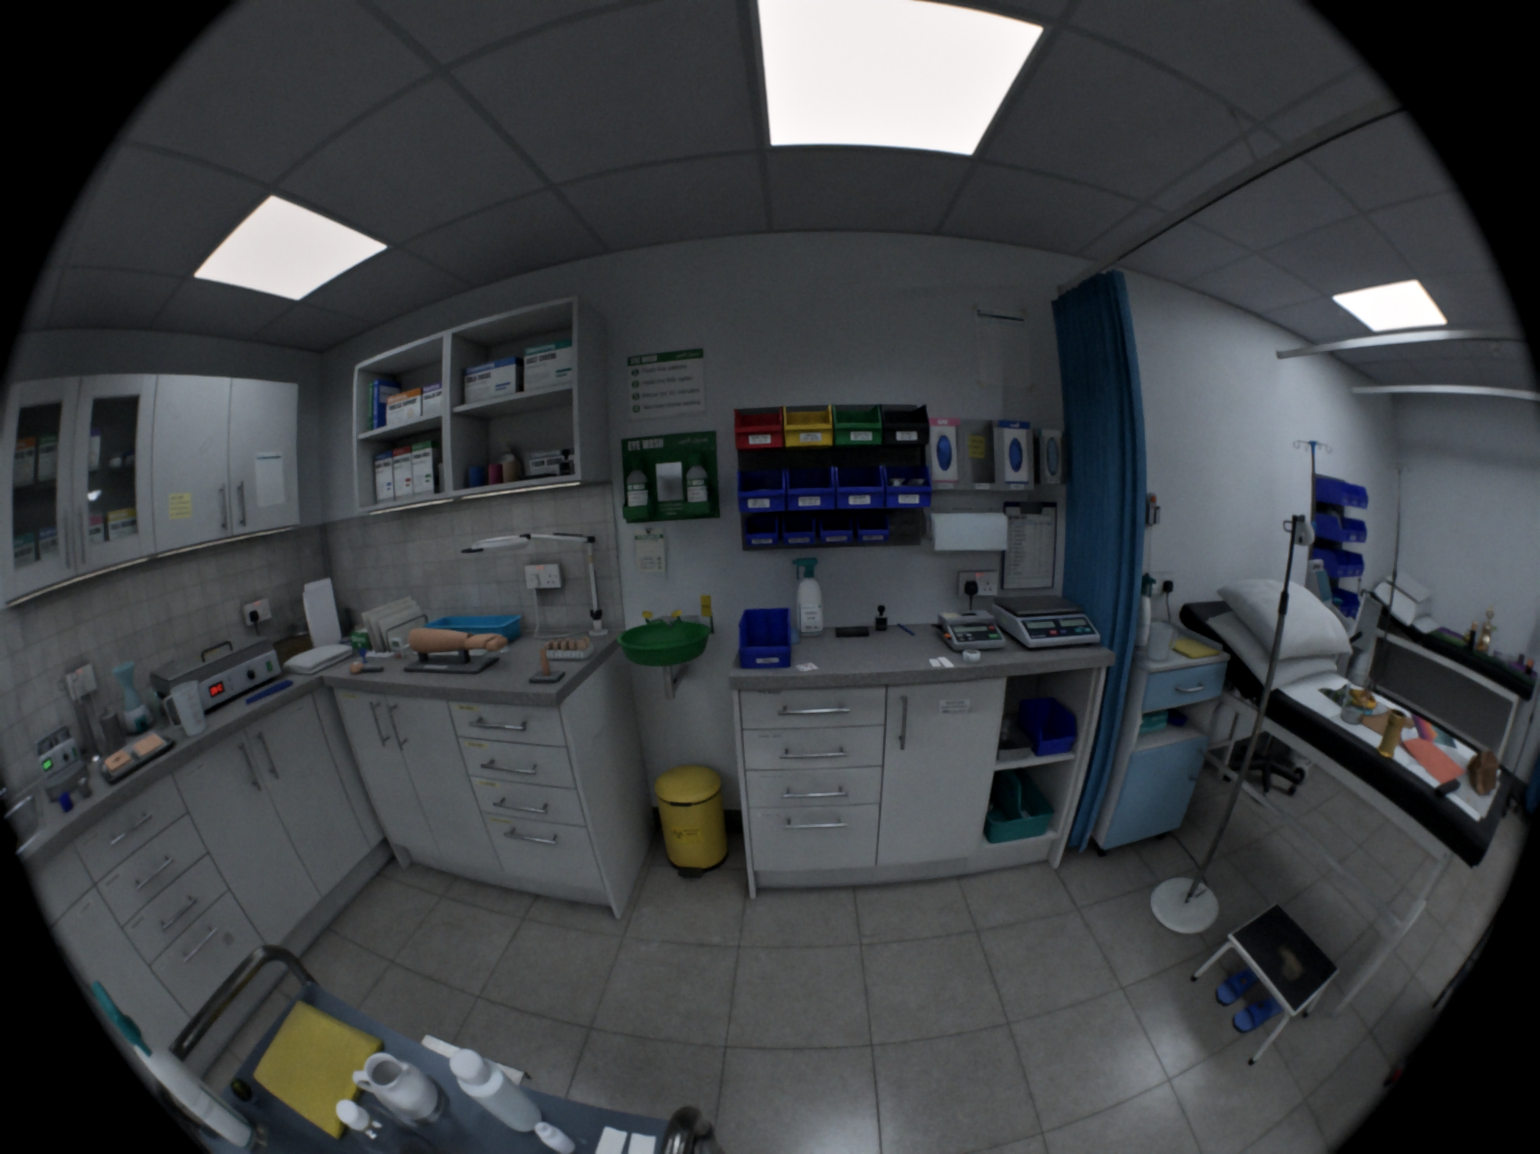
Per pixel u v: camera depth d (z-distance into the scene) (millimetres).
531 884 1519
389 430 1442
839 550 1713
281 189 495
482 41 394
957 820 1463
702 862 1700
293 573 1593
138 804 402
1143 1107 470
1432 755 375
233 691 970
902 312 1529
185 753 628
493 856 1422
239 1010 446
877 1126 679
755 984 1190
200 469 865
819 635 1678
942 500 1659
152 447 620
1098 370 1278
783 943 1356
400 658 1488
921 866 1583
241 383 990
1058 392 1550
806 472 1631
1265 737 1787
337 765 1323
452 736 1323
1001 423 1525
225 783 780
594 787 1410
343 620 1760
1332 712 831
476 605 1815
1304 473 1491
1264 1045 382
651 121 808
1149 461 1572
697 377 1608
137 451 552
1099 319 1199
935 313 1522
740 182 1142
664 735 1892
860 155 997
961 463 1555
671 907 1524
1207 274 1196
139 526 604
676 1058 914
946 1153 558
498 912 1397
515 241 1277
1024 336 1514
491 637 1400
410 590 1820
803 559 1639
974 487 1569
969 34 474
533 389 1453
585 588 1775
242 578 1277
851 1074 852
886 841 1488
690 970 1243
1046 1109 600
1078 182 929
